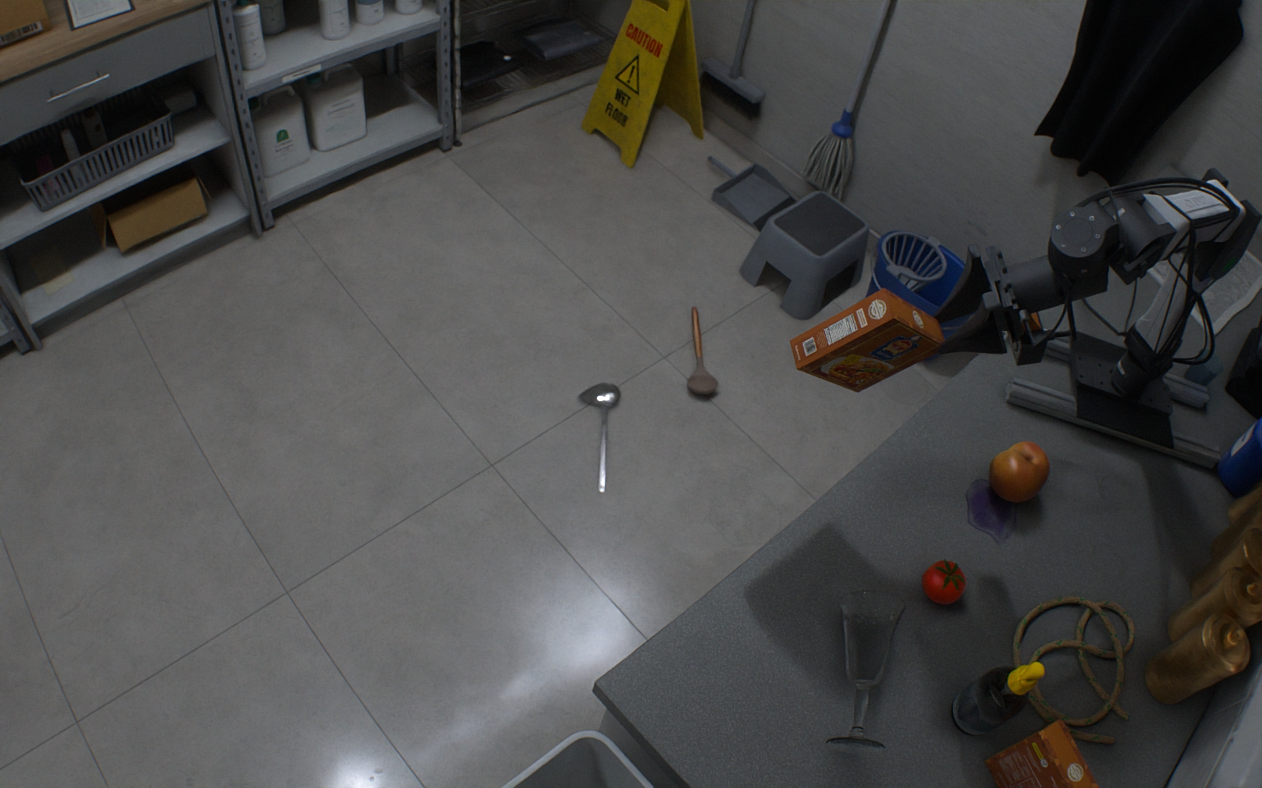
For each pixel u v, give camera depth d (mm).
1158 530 1129
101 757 1490
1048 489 1155
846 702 926
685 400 2315
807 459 2241
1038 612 1015
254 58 2146
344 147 2638
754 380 2390
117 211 2156
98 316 2227
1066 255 757
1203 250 923
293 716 1639
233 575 1819
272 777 1547
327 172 2553
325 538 1918
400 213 2642
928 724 915
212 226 2377
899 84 2393
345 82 2479
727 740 884
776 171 2959
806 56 2610
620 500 2093
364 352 2277
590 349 2385
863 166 2660
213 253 2439
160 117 2149
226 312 2301
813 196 2603
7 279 1953
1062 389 1286
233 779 1526
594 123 2982
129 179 2048
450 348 2325
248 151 2277
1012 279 841
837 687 937
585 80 3249
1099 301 1443
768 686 930
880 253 2413
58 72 1664
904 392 2434
